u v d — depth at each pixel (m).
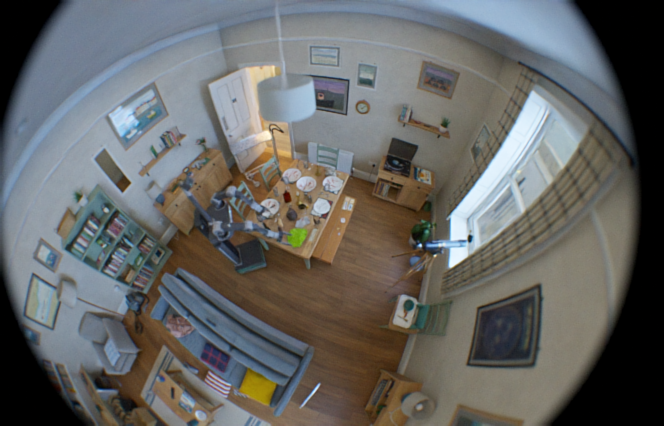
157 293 2.244
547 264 0.503
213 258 2.720
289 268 2.651
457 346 1.007
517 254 0.724
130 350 1.288
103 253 1.476
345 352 1.903
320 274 2.590
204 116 2.893
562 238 0.431
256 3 1.191
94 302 1.275
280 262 2.709
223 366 1.412
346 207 2.736
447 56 1.497
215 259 2.711
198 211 1.661
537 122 0.857
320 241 2.427
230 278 2.531
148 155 2.111
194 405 1.013
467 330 1.009
